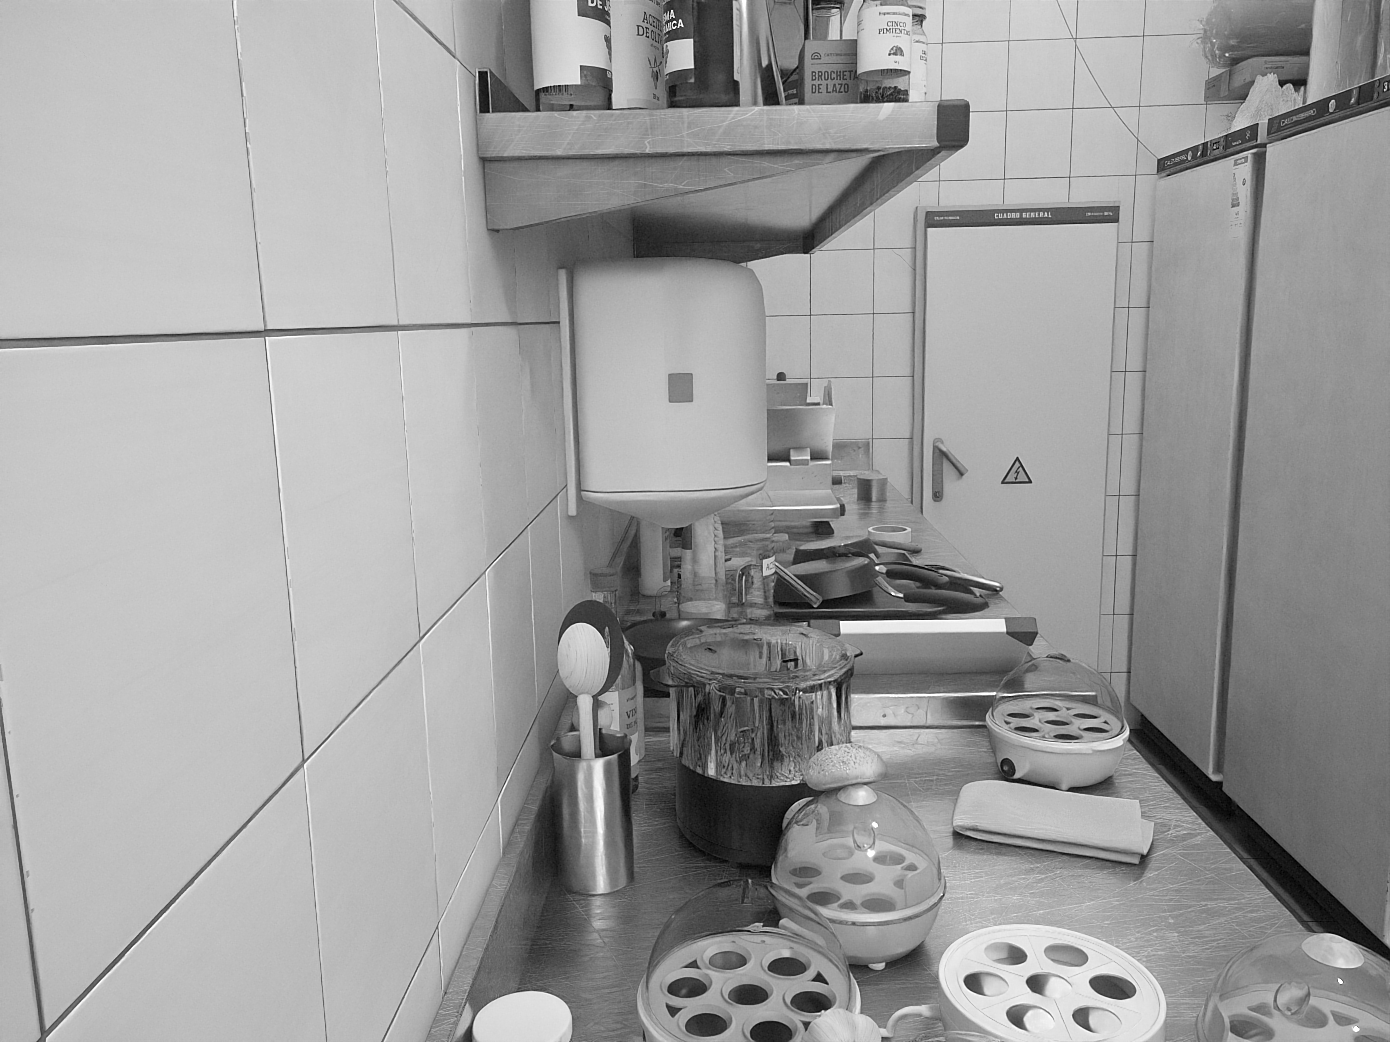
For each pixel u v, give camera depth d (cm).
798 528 265.3
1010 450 354.3
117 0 37.7
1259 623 276.9
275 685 49.3
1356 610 234.6
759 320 138.3
